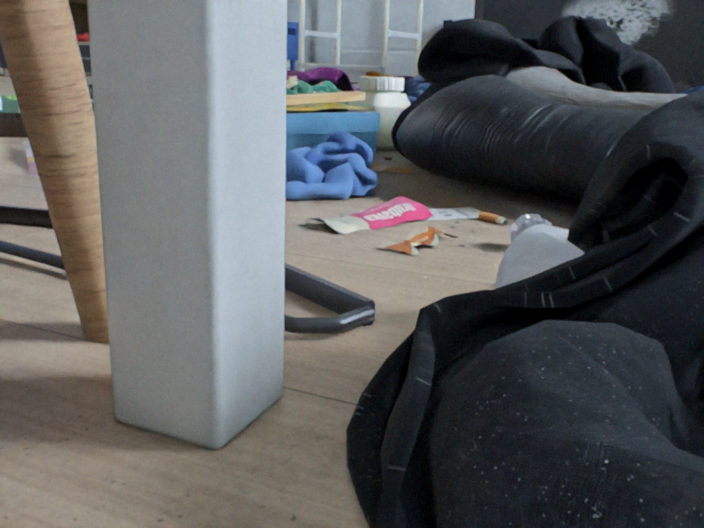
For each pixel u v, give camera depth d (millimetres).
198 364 236
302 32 3300
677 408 153
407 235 573
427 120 749
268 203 249
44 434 251
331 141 751
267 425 263
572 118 652
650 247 197
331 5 3660
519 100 691
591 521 110
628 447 113
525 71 859
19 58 281
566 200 762
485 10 2228
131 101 221
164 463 236
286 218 619
